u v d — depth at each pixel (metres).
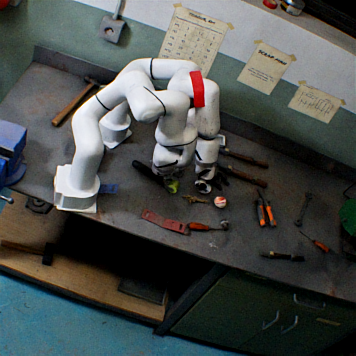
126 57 1.716
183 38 1.609
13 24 1.665
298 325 1.770
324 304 1.569
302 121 1.793
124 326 2.087
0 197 1.223
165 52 1.669
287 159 1.889
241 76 1.689
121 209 1.443
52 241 2.042
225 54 1.630
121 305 1.958
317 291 1.490
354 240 1.637
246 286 1.582
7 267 1.889
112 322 2.080
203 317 1.837
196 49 1.635
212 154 1.493
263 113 1.803
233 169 1.694
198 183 1.612
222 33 1.563
